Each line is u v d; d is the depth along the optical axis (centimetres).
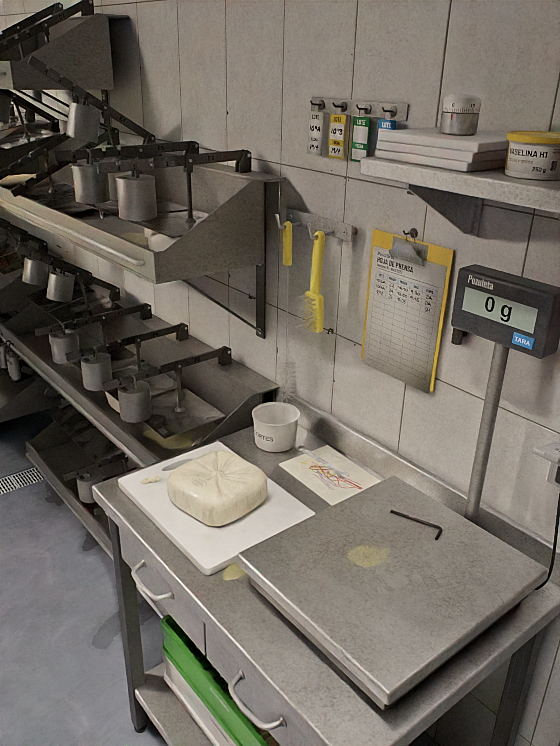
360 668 103.4
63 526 282.2
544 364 125.7
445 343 143.3
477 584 120.5
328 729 103.4
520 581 121.5
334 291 167.3
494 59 118.0
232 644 119.4
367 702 107.9
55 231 199.0
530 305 112.8
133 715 193.5
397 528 134.5
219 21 175.6
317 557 126.1
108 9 219.3
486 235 128.5
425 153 107.1
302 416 187.4
